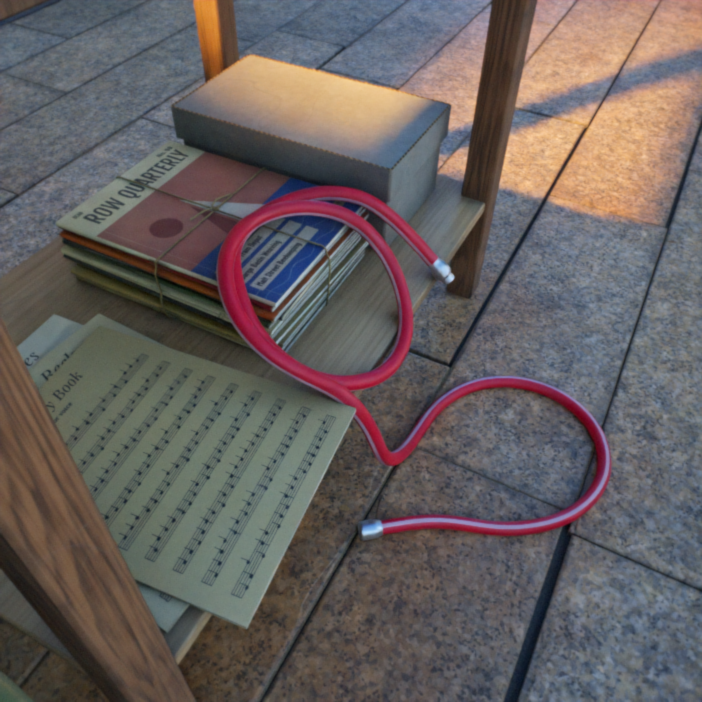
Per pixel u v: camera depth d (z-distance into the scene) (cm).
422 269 81.8
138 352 69.6
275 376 69.5
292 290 68.1
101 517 33.9
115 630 39.1
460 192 93.4
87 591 34.9
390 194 76.8
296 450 61.4
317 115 82.9
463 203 91.6
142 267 70.6
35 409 26.6
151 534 55.4
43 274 80.3
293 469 59.9
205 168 81.6
